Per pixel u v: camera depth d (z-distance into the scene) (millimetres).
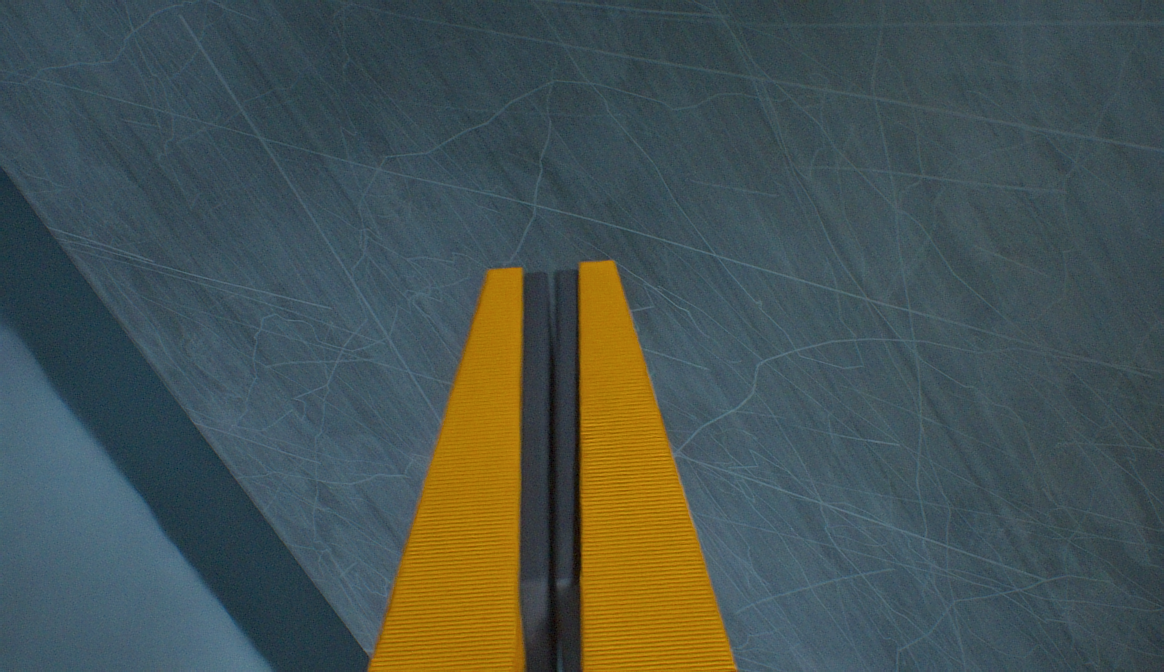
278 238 527
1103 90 349
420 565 189
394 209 490
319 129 487
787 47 385
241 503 742
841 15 372
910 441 436
